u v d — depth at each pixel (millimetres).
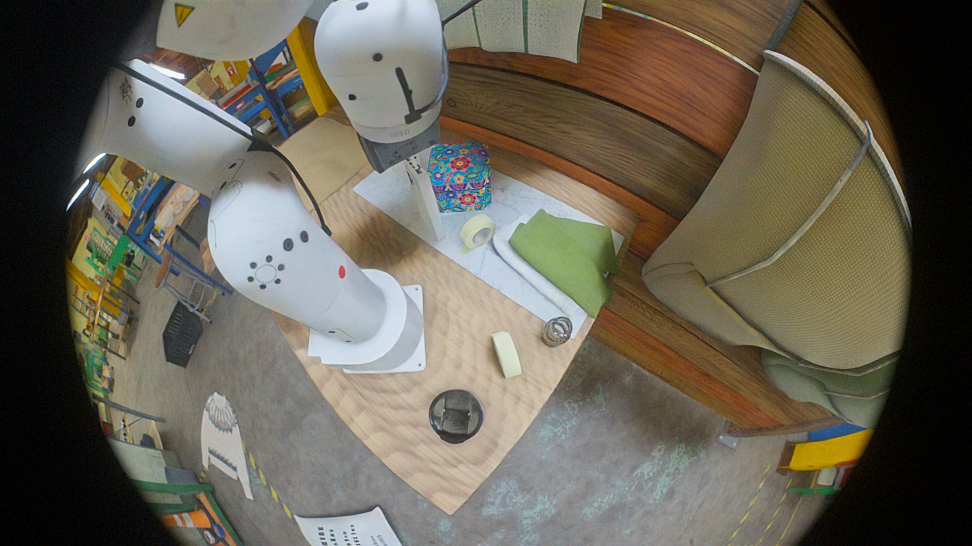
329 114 752
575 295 328
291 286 128
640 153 345
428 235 416
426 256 396
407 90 112
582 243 373
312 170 548
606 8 198
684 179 318
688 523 477
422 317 338
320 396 977
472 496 756
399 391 288
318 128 691
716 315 295
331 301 169
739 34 105
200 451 551
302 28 471
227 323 1149
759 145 117
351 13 66
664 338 653
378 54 86
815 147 51
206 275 1026
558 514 681
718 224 184
